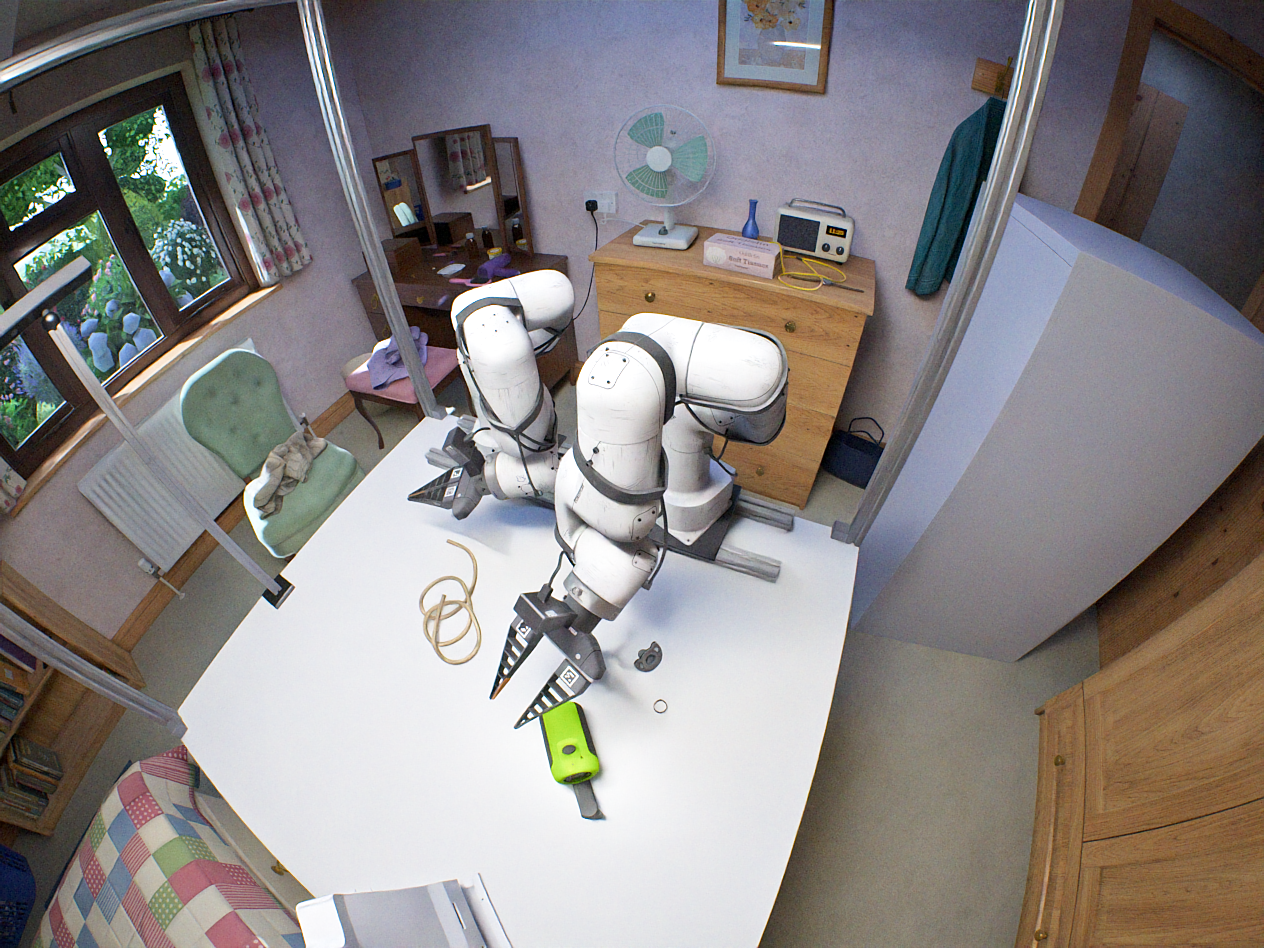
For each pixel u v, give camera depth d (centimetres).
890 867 94.6
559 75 132.9
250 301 158.2
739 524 85.1
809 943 83.3
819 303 119.2
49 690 87.4
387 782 53.8
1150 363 52.9
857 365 173.7
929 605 123.6
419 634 70.4
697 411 61.5
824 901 90.9
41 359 83.5
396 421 228.7
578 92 136.2
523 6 114.4
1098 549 84.9
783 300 123.5
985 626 121.9
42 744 79.6
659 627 71.7
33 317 24.0
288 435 166.9
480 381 52.8
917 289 133.2
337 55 137.9
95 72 52.6
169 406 129.7
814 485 192.1
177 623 142.6
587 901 44.8
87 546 108.7
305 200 163.7
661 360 38.6
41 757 72.2
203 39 77.5
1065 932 55.3
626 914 43.7
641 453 40.3
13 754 59.4
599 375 36.5
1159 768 56.5
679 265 129.4
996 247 38.1
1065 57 65.4
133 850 45.4
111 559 120.1
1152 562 112.3
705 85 120.6
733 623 71.8
